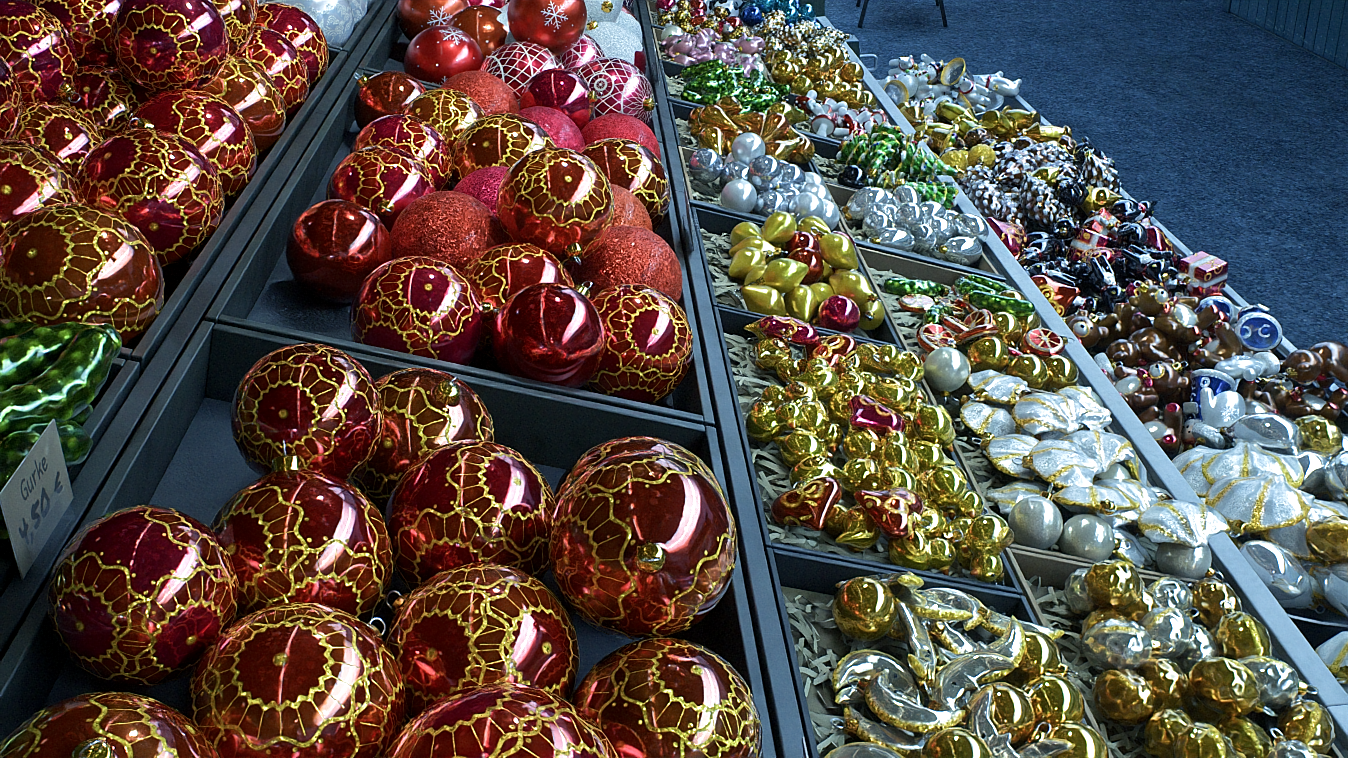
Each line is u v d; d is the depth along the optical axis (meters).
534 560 0.483
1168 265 1.151
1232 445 0.971
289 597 0.433
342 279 0.697
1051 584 0.626
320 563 0.436
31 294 0.545
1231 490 0.808
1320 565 0.781
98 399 0.549
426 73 1.057
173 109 0.722
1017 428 0.734
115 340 0.520
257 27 0.887
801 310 0.814
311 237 0.691
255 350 0.598
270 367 0.482
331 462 0.483
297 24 0.948
